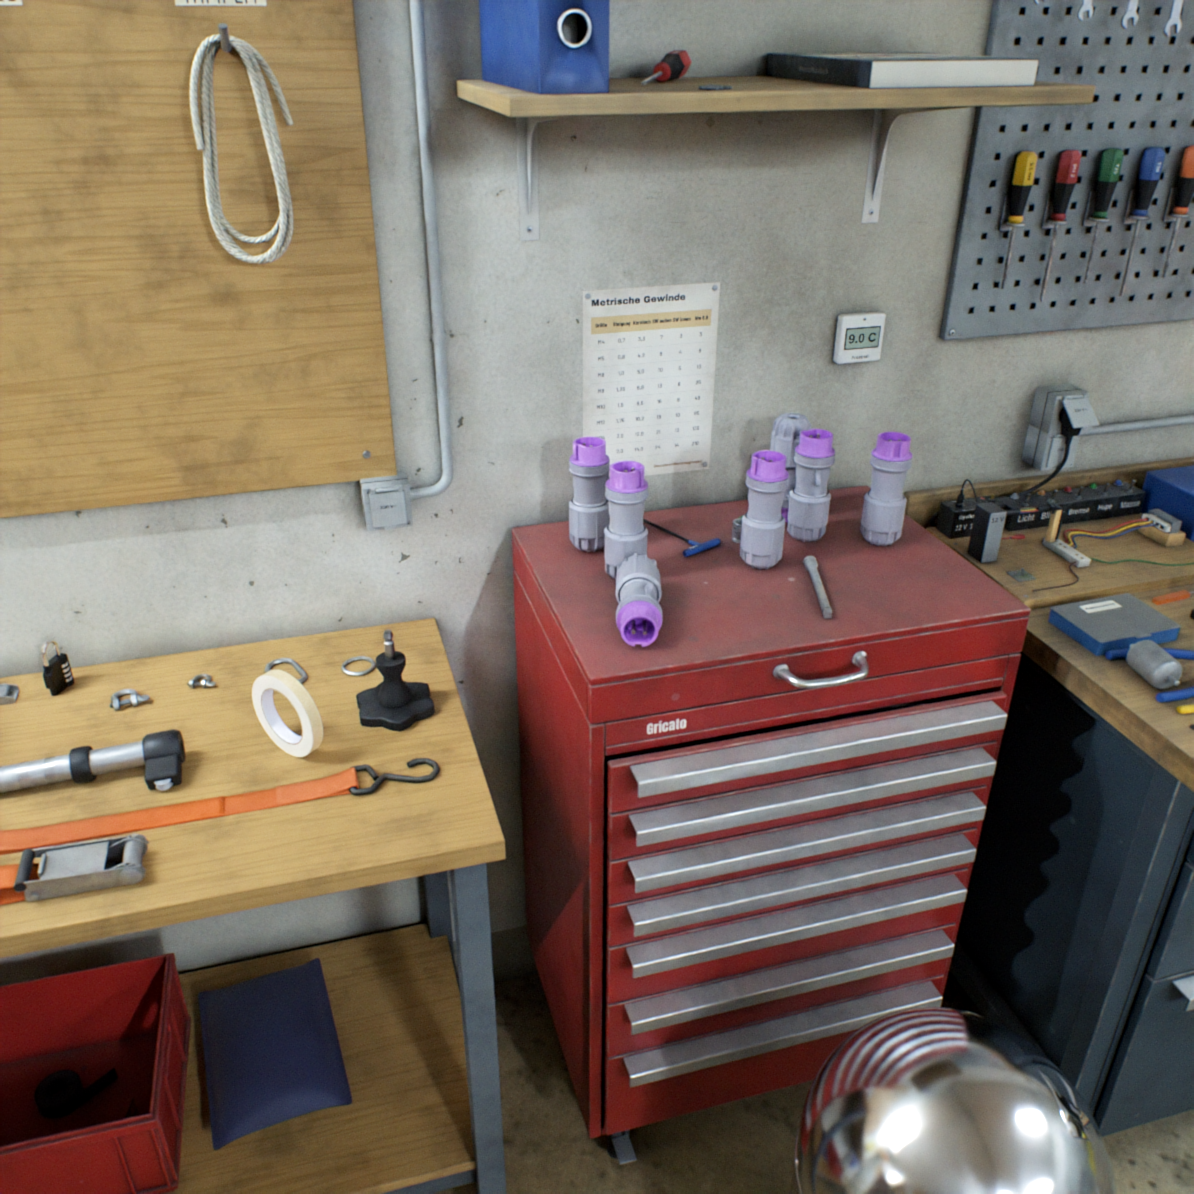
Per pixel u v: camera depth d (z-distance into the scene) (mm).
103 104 1226
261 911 1849
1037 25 1491
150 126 1249
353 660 1559
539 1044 1969
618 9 1344
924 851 1508
